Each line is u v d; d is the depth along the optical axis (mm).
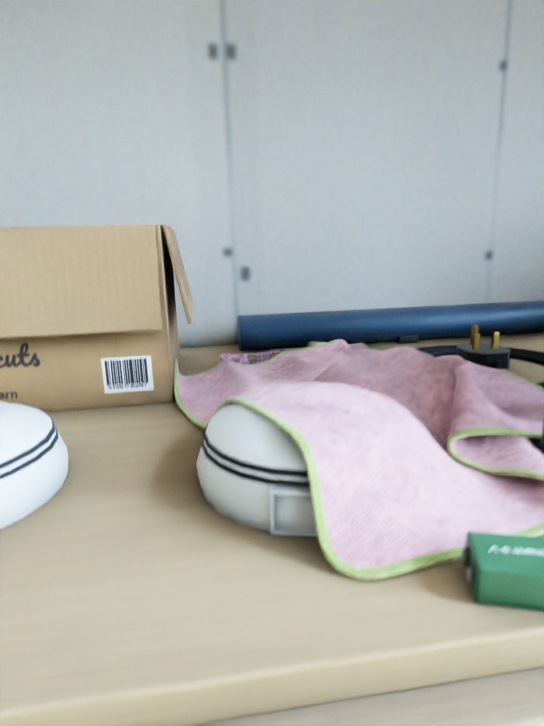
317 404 276
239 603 196
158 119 642
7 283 392
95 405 440
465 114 701
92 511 268
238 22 630
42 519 262
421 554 217
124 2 606
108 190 653
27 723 154
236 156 667
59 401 435
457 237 741
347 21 649
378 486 235
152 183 659
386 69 670
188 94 640
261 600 198
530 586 185
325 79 662
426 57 675
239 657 171
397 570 209
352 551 217
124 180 653
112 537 244
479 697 173
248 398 299
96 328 403
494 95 701
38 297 396
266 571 215
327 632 180
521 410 393
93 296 402
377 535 223
